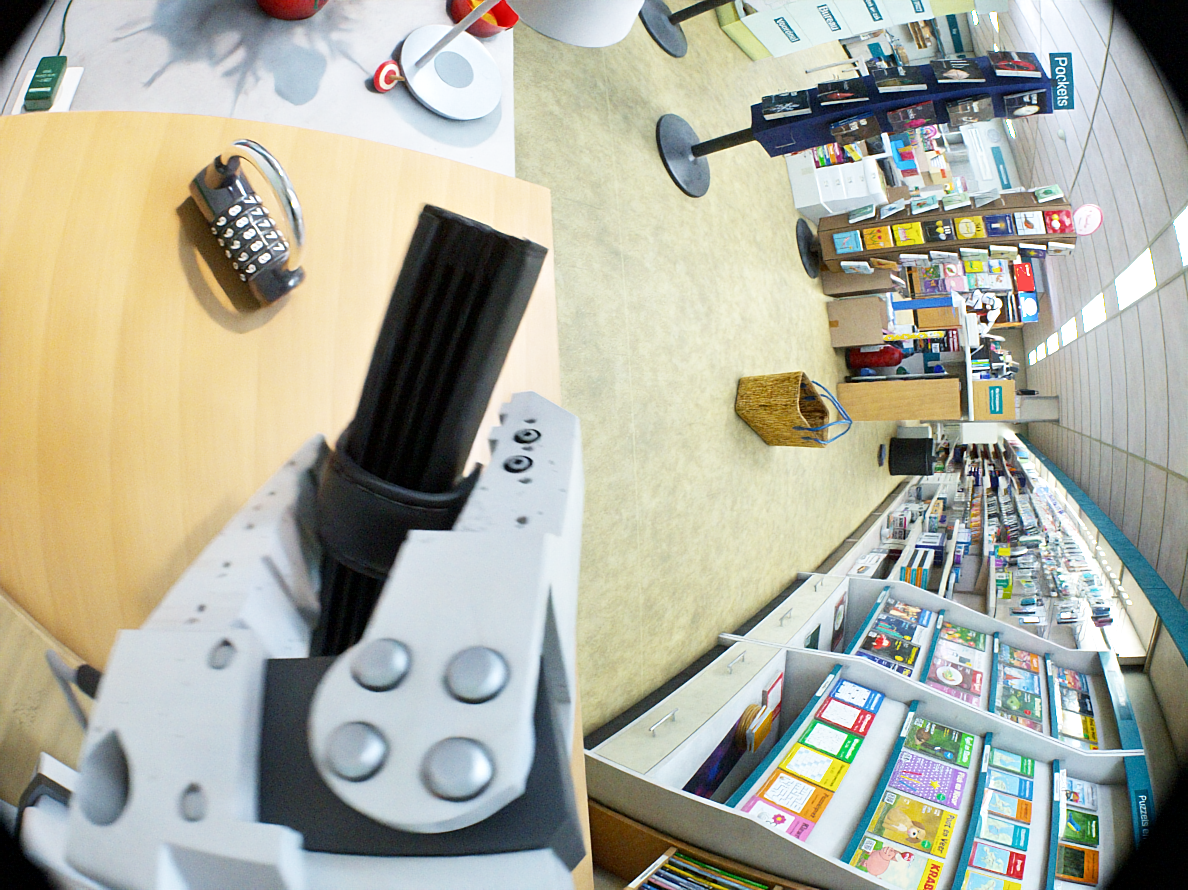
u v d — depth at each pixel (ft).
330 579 0.313
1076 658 5.485
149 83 1.135
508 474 0.287
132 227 0.590
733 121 8.003
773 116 5.204
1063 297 15.683
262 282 0.714
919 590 7.805
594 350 5.184
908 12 6.319
